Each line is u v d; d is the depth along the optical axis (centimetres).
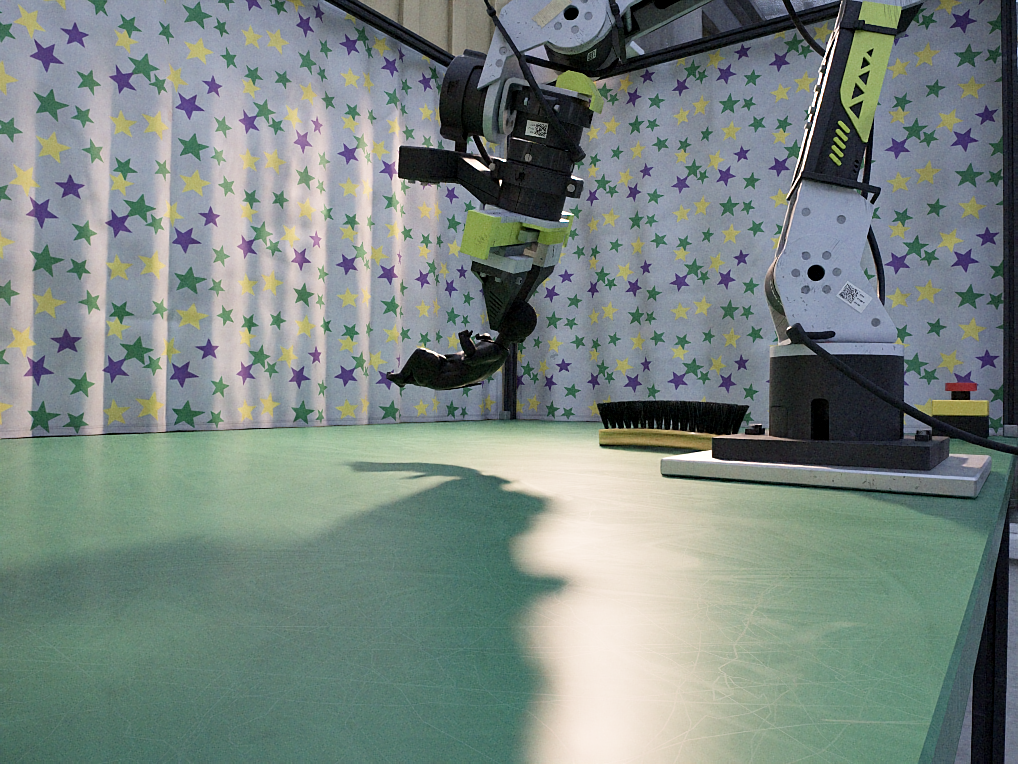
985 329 113.0
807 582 22.8
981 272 113.3
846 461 47.8
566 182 59.1
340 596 20.8
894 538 29.9
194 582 22.1
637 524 32.9
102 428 94.8
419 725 12.8
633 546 28.1
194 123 104.7
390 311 134.4
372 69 132.2
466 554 26.5
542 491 43.6
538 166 58.3
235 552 26.3
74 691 13.9
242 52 110.9
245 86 111.6
